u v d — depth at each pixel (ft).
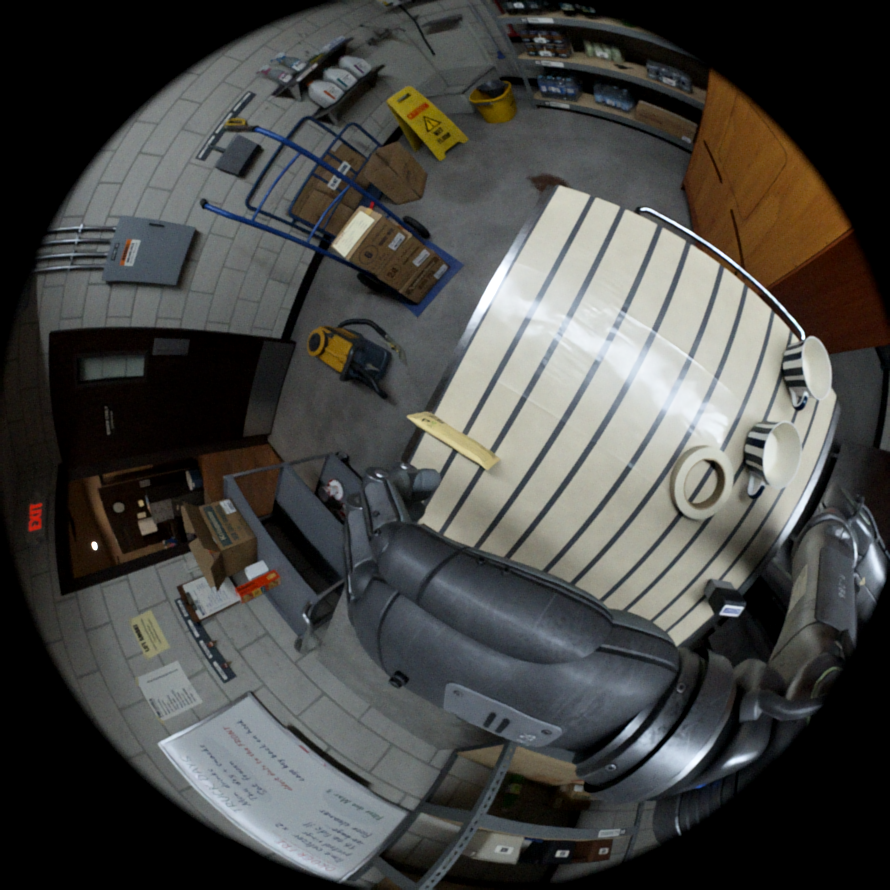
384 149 3.305
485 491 1.509
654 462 1.107
